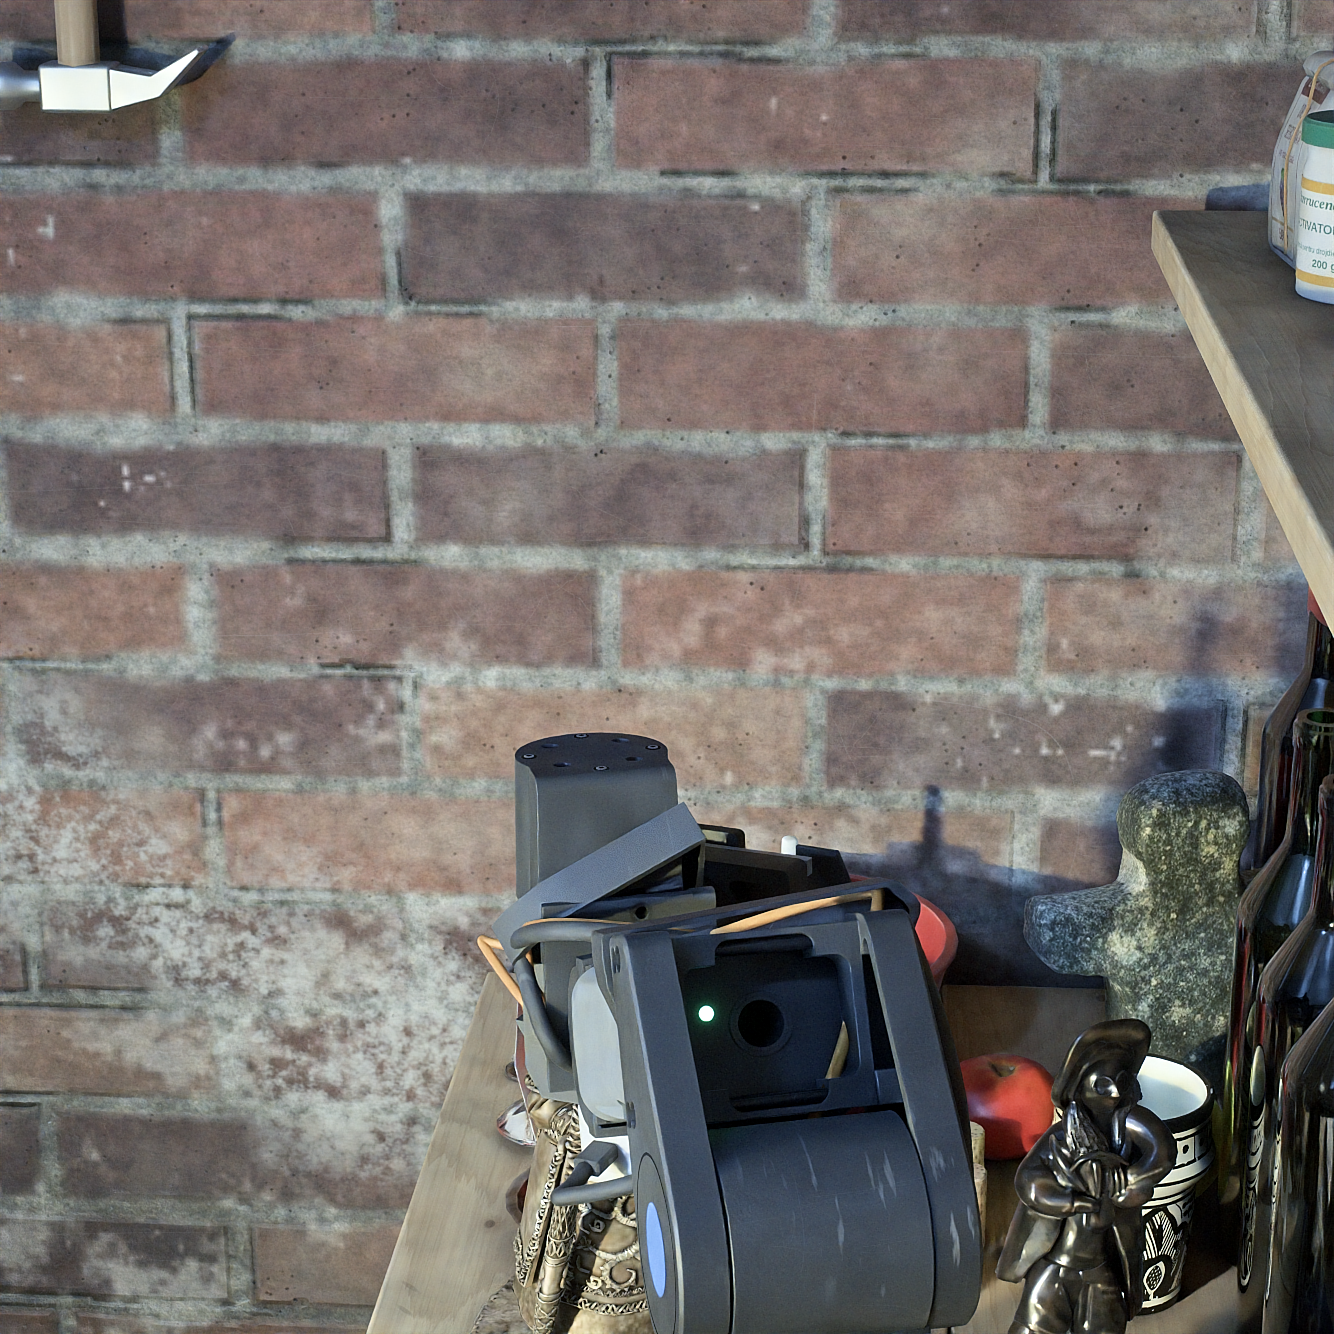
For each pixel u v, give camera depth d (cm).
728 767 176.9
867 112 163.0
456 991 183.5
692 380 169.0
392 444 171.9
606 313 168.2
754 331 167.7
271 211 167.7
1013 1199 151.8
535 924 102.9
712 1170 76.4
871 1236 76.2
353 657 176.4
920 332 167.0
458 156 165.8
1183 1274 144.3
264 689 177.7
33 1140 189.5
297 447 172.4
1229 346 123.3
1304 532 97.8
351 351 170.0
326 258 168.4
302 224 167.8
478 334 169.1
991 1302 141.8
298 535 174.2
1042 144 163.0
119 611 176.6
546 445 171.1
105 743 179.8
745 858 116.8
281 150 166.5
